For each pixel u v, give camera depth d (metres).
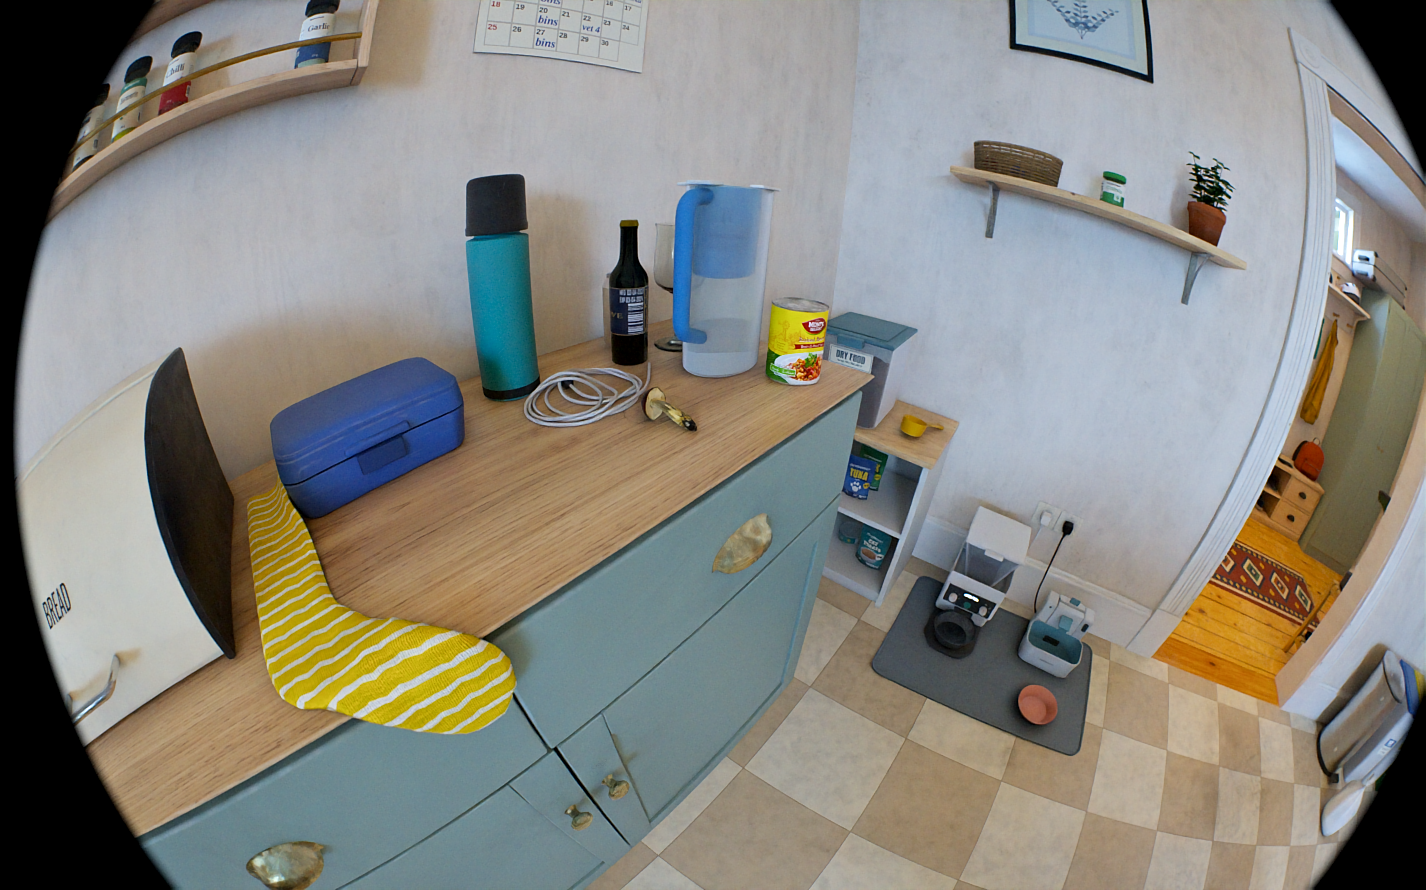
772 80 0.834
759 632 0.688
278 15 0.130
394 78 0.315
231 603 0.174
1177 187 0.666
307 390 0.383
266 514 0.258
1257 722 0.613
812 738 0.963
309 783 0.129
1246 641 0.954
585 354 0.656
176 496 0.134
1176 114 0.571
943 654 1.184
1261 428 0.668
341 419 0.294
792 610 0.793
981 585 1.152
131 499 0.086
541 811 0.346
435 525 0.308
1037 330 1.080
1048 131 0.840
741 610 0.570
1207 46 0.379
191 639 0.112
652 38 0.570
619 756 0.458
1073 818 0.648
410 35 0.296
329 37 0.186
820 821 0.764
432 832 0.222
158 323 0.171
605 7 0.473
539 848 0.375
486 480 0.368
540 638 0.286
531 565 0.289
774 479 0.508
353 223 0.365
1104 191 0.747
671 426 0.478
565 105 0.525
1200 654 0.986
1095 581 1.165
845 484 1.365
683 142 0.731
